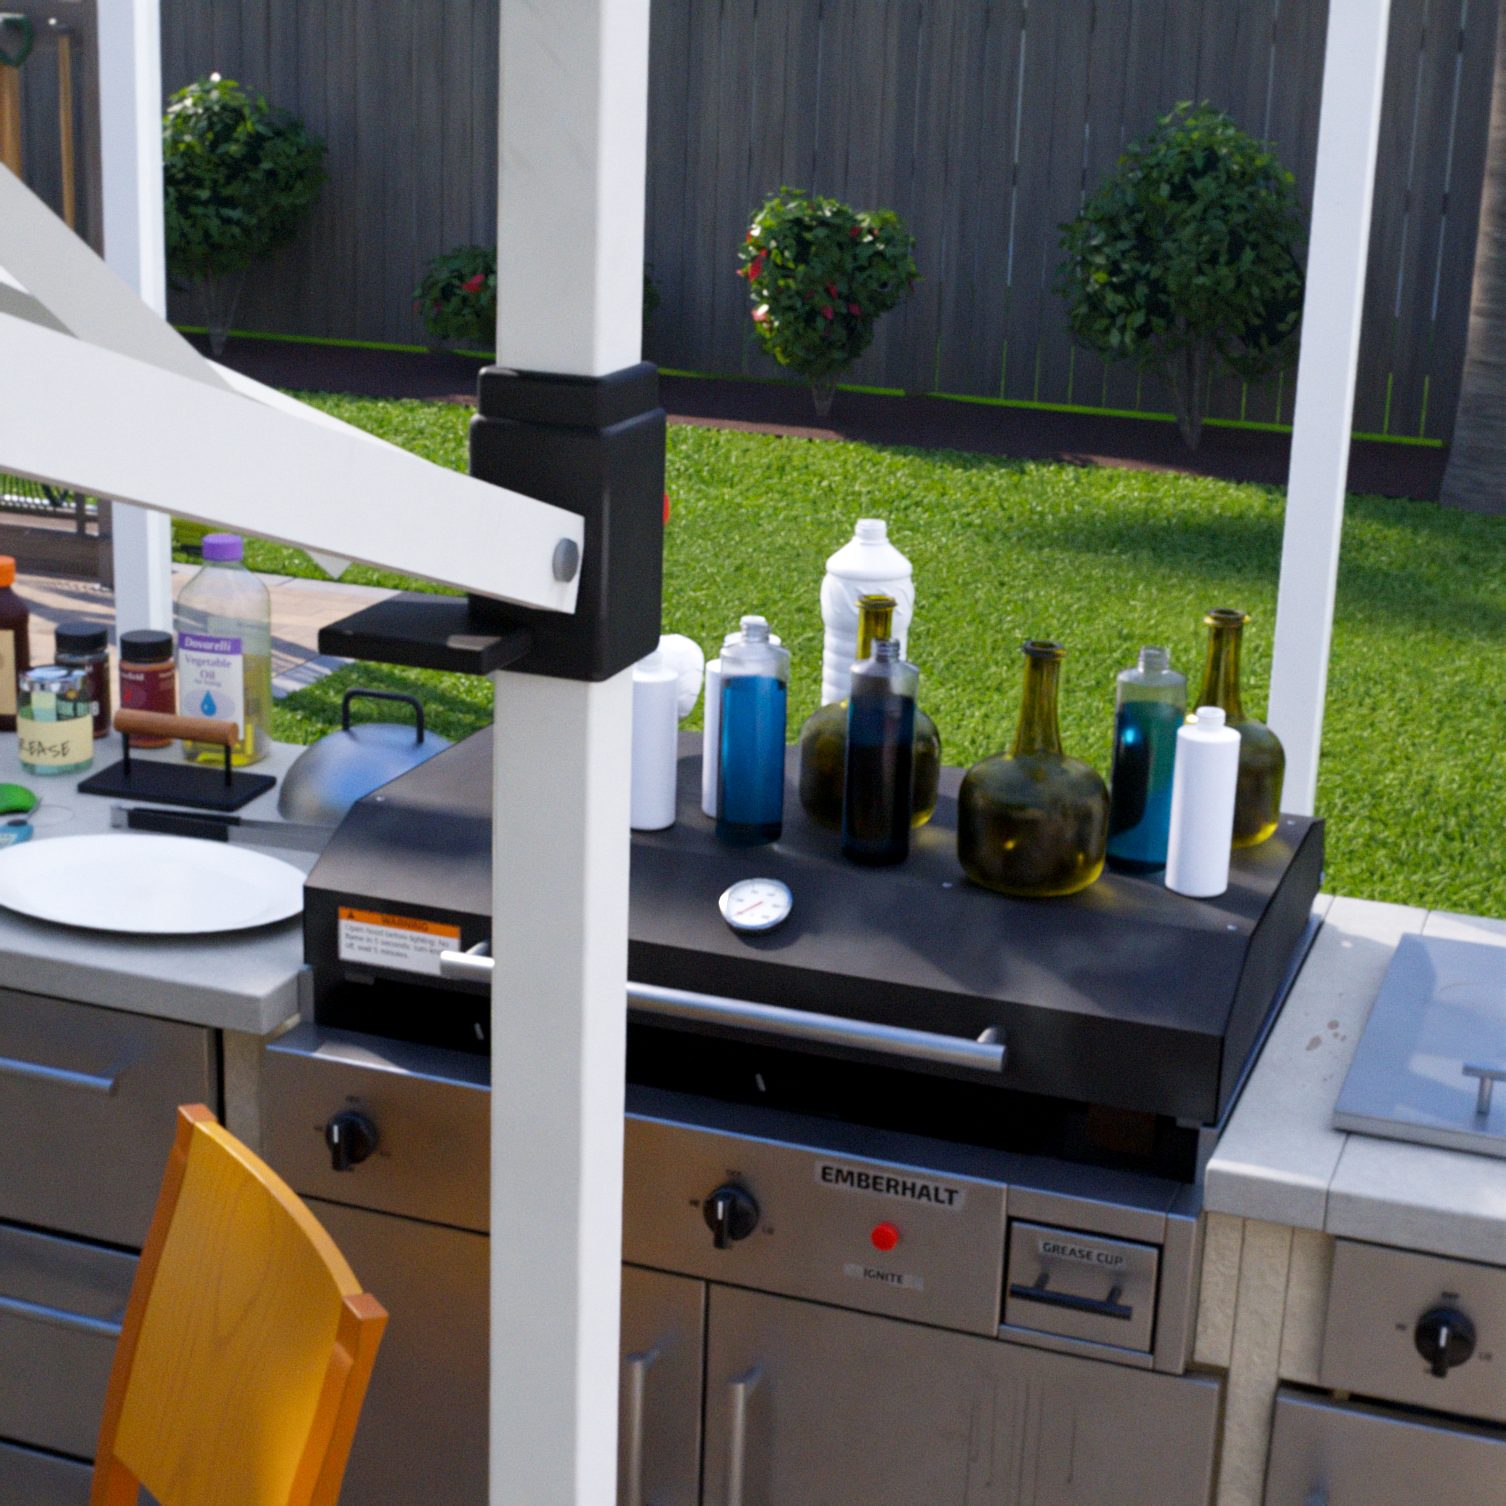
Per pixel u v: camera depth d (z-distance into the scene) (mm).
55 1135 2512
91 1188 2514
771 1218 2240
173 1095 2452
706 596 7762
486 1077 2325
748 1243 2254
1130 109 10784
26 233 652
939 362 11334
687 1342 2328
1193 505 9344
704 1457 2355
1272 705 2781
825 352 10489
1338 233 2634
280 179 11663
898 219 10432
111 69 3055
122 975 2414
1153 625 7559
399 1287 2420
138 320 670
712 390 11337
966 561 8257
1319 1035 2365
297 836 2716
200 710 2995
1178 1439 2189
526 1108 759
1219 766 2264
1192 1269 2121
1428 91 10368
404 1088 2333
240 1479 2028
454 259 11317
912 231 11227
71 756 2951
